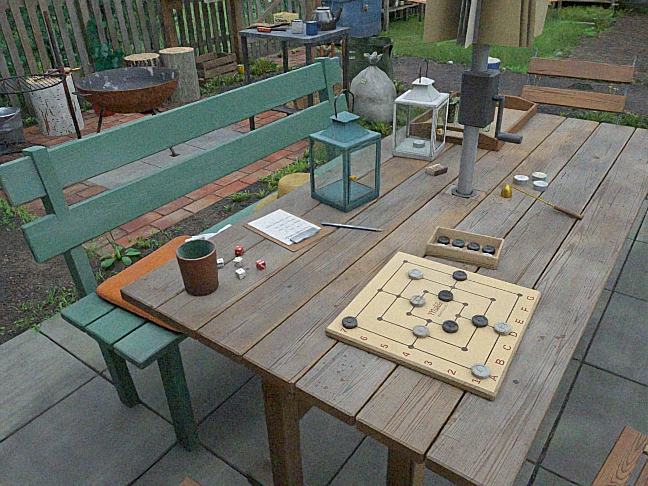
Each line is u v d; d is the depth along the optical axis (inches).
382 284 40.58
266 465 58.93
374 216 51.52
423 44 274.19
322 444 63.47
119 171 137.91
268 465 58.93
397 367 33.90
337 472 60.28
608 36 281.99
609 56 240.97
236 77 224.43
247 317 38.55
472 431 29.38
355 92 165.17
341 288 41.36
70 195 126.49
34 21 167.92
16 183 53.29
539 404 30.91
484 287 39.92
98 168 59.92
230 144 74.87
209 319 38.61
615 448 41.16
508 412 30.46
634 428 64.29
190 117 69.12
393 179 58.96
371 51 176.15
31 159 54.20
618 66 87.02
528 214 51.08
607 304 85.43
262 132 79.58
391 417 30.36
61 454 63.15
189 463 61.62
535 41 259.23
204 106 70.72
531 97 93.37
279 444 51.42
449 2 45.92
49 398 70.82
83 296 61.86
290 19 153.91
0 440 65.25
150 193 65.47
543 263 43.68
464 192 54.95
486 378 31.92
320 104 89.74
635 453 40.73
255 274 43.35
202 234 69.93
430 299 38.80
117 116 180.13
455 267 42.37
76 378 73.89
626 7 353.24
